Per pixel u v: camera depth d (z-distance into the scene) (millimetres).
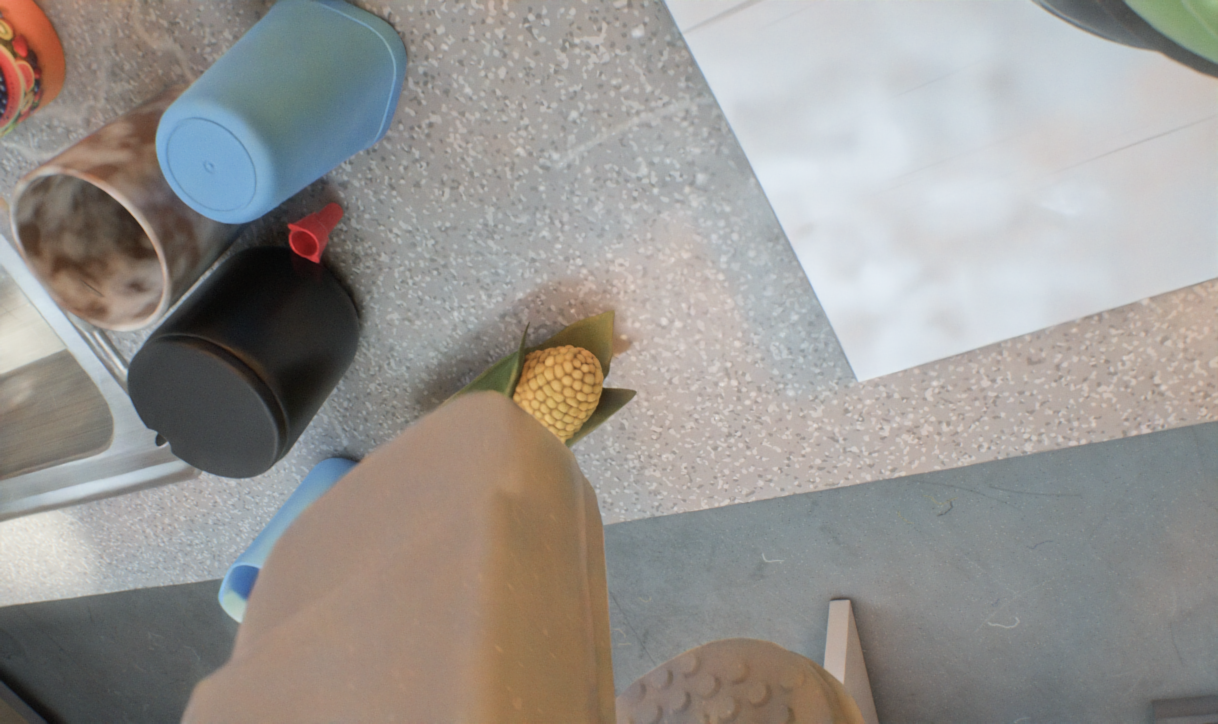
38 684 3146
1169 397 401
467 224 441
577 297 451
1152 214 339
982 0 311
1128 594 1663
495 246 445
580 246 434
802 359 440
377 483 87
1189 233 339
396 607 67
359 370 516
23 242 389
